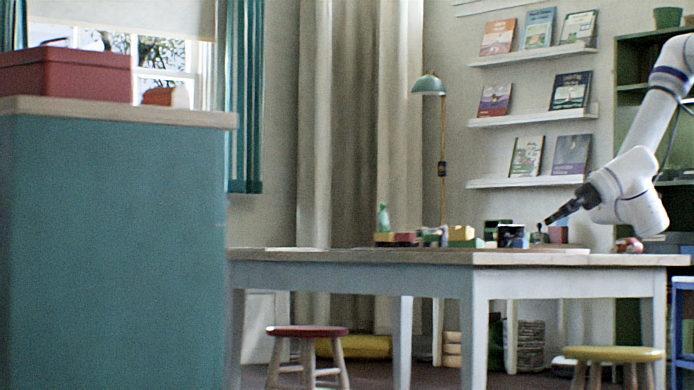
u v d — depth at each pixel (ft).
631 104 20.689
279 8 25.451
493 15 24.269
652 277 12.770
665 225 13.924
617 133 20.492
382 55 24.306
